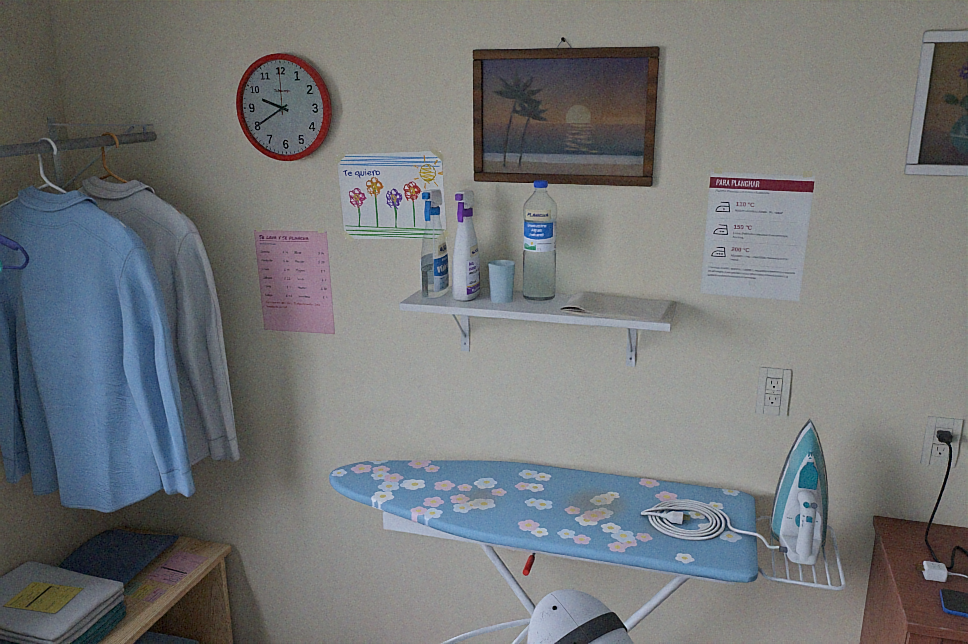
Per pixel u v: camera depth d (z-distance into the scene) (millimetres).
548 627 783
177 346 2145
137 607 2187
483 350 2088
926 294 1748
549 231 1839
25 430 2017
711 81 1759
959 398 1785
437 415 2178
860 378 1834
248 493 2439
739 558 1667
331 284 2166
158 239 2027
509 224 1978
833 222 1764
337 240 2125
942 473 1838
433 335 2118
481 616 2311
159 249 2038
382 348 2172
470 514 1842
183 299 2062
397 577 2361
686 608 2116
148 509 2574
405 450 2237
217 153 2160
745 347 1891
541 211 1819
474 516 1834
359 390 2229
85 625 2005
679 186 1837
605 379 2012
